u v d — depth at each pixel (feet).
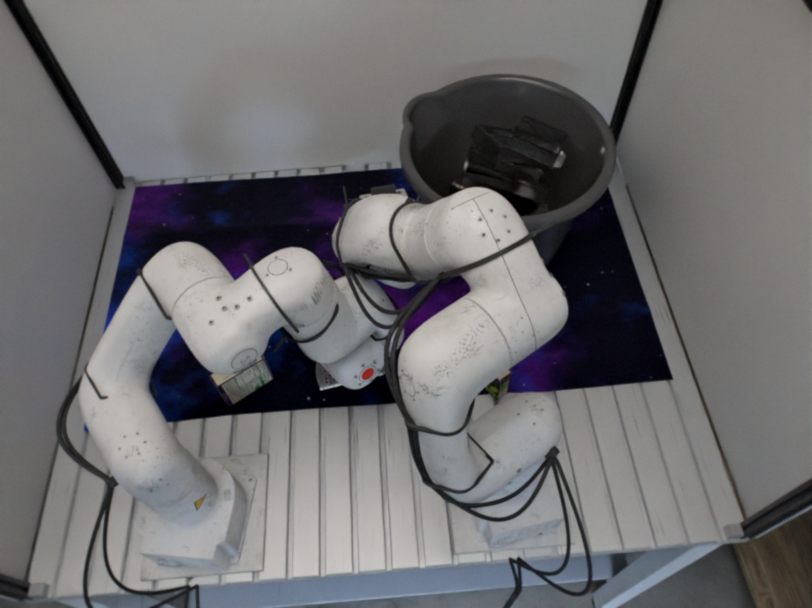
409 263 2.196
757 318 2.819
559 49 3.768
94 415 2.423
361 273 2.582
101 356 2.425
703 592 5.321
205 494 2.740
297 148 4.261
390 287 3.833
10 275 3.092
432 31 3.607
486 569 4.754
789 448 2.659
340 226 2.400
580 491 3.146
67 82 3.682
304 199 4.246
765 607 4.830
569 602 5.313
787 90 2.483
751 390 2.915
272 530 3.093
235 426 3.436
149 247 4.066
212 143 4.171
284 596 4.700
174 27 3.472
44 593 2.940
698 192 3.264
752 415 2.924
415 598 5.370
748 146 2.781
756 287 2.807
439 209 1.931
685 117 3.339
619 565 4.739
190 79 3.753
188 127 4.047
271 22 3.489
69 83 3.698
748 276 2.864
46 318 3.376
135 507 3.216
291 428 3.419
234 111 3.970
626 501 3.112
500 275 1.841
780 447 2.723
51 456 3.319
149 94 3.819
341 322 2.422
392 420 3.382
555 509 2.830
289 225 4.119
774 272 2.665
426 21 3.553
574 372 3.488
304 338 2.395
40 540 3.105
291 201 4.240
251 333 2.123
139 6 3.358
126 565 3.066
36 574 3.020
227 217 4.180
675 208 3.543
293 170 4.410
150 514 2.878
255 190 4.302
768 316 2.733
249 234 4.095
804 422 2.544
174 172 4.359
